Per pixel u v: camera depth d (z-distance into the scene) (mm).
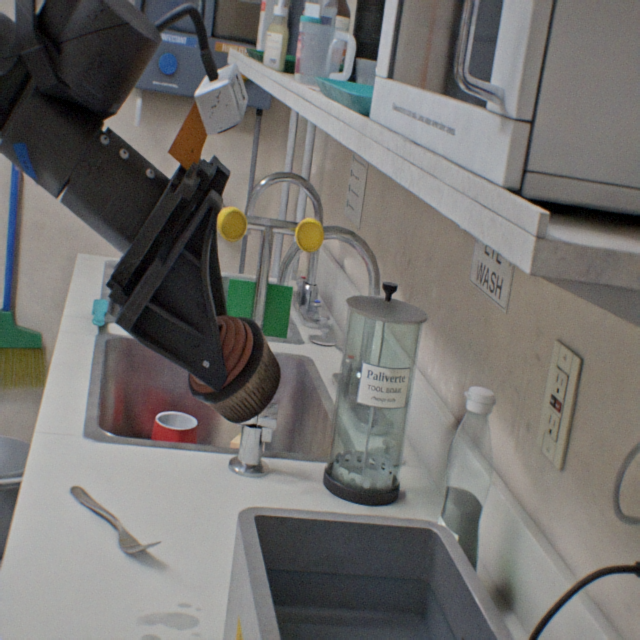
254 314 1390
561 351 1157
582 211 666
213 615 1078
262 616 702
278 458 1495
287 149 2934
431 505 1433
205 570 1162
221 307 761
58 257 3109
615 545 1012
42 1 2938
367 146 915
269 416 1418
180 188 669
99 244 3121
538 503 1194
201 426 1957
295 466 1480
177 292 687
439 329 1607
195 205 744
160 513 1274
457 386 1502
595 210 683
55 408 1533
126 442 1454
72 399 1578
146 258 702
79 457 1387
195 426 1841
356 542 870
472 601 782
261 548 856
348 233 1684
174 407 1941
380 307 1362
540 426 1195
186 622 1056
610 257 539
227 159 3130
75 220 3092
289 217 3122
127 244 691
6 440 3131
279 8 1822
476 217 619
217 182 740
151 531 1226
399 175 800
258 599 722
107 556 1155
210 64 665
